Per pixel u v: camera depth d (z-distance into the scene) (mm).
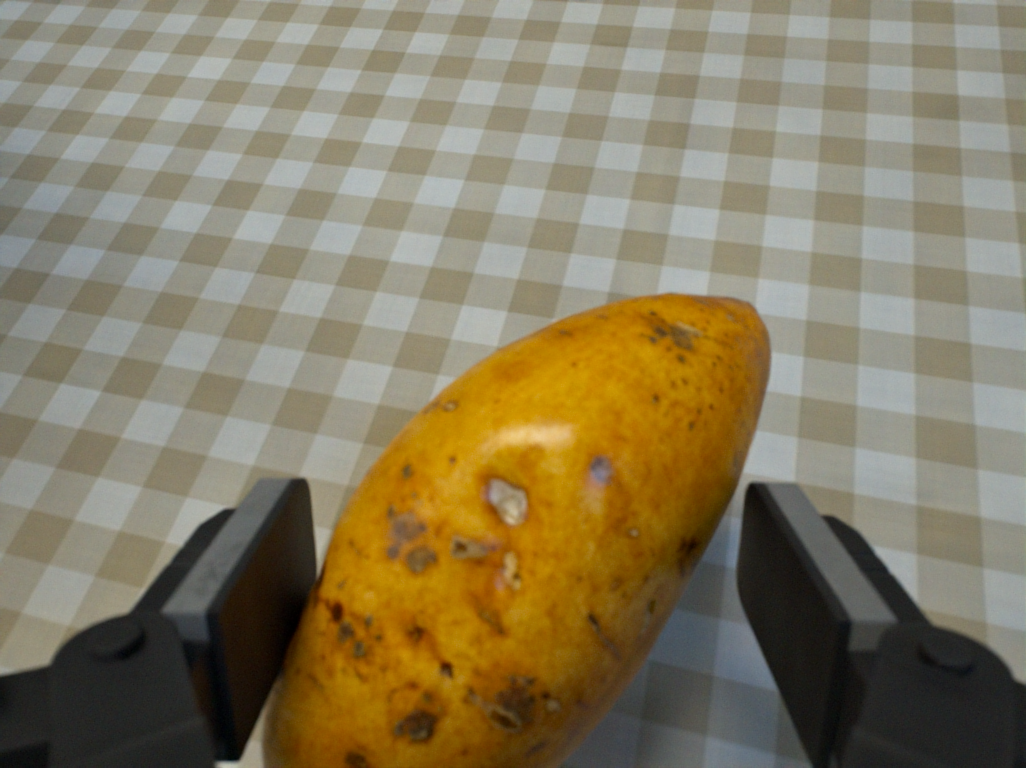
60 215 264
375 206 251
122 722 70
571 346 112
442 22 299
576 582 100
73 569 195
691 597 175
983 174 232
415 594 101
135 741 62
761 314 214
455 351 218
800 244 225
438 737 99
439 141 264
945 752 67
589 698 106
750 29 278
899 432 191
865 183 234
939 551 175
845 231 226
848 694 87
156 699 73
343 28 303
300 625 111
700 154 248
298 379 218
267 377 220
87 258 252
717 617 173
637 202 240
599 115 262
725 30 279
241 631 94
